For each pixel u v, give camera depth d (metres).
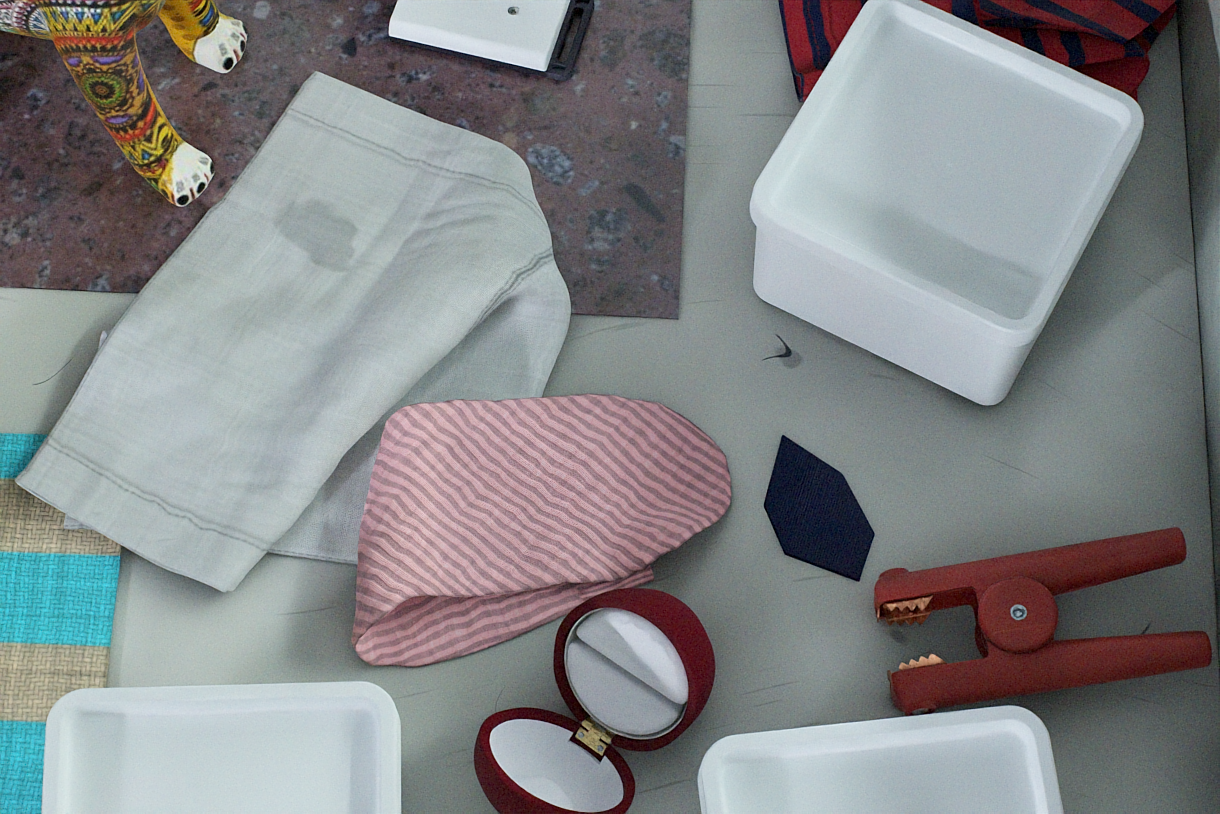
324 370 0.949
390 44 1.035
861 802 0.824
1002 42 0.952
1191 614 0.925
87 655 0.912
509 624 0.917
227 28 1.020
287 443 0.933
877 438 0.957
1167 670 0.894
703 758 0.823
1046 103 0.949
